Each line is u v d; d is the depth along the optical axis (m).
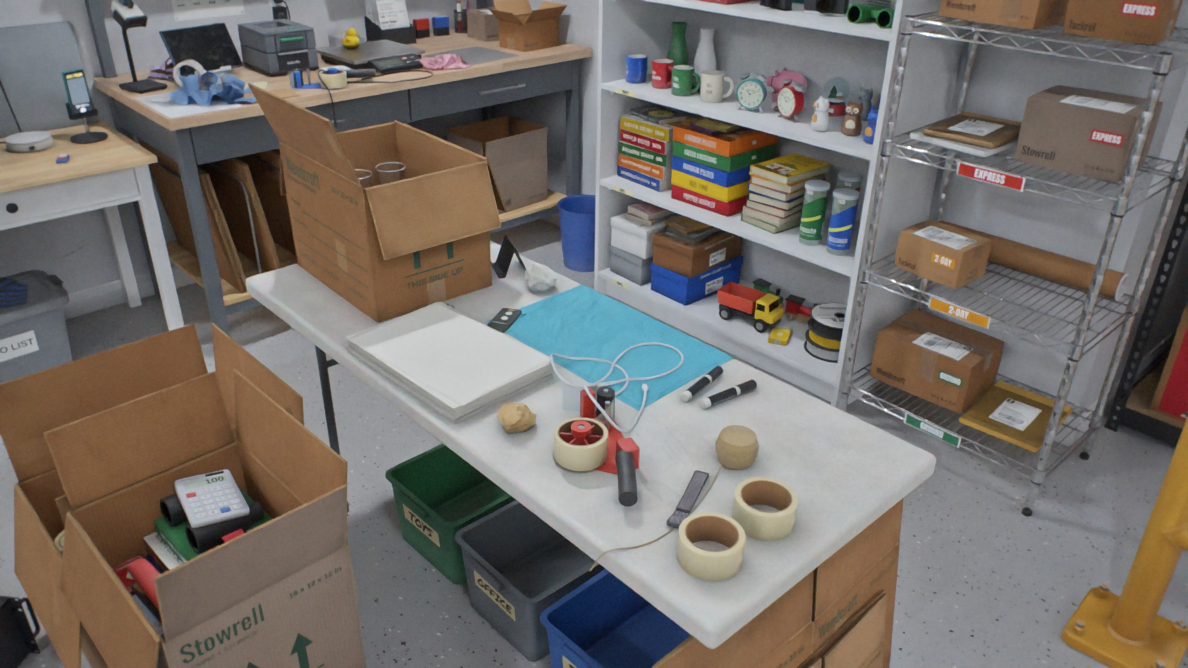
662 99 3.186
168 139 3.029
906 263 2.718
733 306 3.331
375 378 1.813
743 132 3.201
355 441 2.872
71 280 3.561
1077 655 2.134
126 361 2.111
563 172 4.379
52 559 1.823
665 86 3.309
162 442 1.678
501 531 2.258
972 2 2.339
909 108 2.653
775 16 2.734
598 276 3.769
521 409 1.624
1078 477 2.744
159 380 2.170
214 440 1.746
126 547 1.687
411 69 3.526
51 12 3.197
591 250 3.977
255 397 1.668
